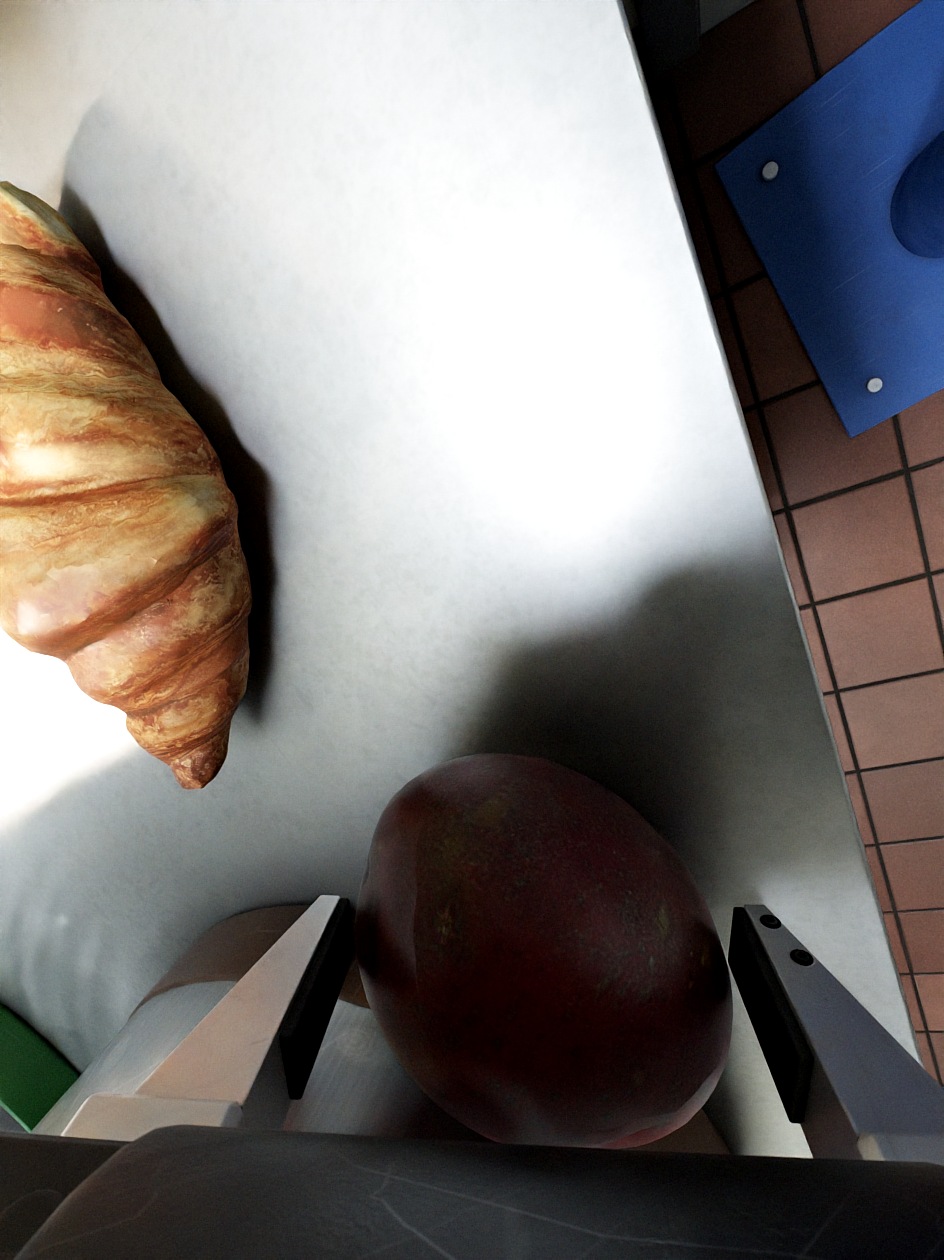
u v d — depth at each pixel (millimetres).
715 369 107
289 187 117
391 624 150
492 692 148
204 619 138
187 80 115
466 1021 94
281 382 133
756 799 138
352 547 144
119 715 197
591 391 115
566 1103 94
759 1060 170
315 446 137
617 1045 93
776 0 713
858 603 952
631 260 104
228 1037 92
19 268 119
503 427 123
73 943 272
